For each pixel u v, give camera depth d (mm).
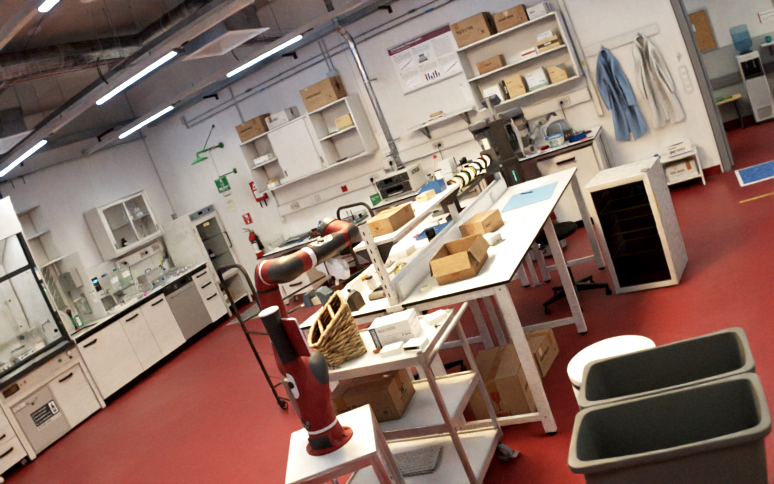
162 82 9076
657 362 1882
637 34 6358
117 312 7477
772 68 7882
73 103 5951
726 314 3622
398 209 3474
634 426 1668
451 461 3034
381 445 2775
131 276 8670
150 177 9559
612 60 6496
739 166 6460
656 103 6520
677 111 6389
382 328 2878
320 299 3735
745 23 7850
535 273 5490
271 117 8166
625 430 1680
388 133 7603
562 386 3663
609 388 1955
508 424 3294
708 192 6052
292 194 8810
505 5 6831
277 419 4840
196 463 4557
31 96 7016
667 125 6575
